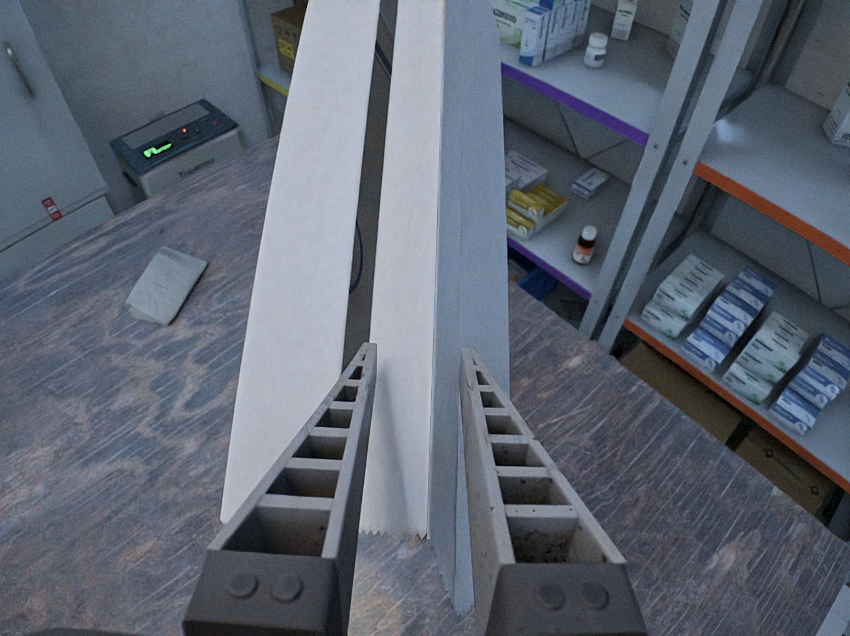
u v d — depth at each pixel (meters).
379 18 0.307
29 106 1.128
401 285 0.166
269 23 1.863
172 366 0.807
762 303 1.052
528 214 1.297
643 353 1.430
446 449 0.149
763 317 1.175
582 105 0.947
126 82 1.634
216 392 0.780
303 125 0.201
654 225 0.977
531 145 1.562
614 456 0.722
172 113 1.719
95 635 0.058
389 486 0.145
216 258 0.947
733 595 0.606
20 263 1.331
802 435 0.993
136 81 1.656
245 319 0.863
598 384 0.792
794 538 0.645
